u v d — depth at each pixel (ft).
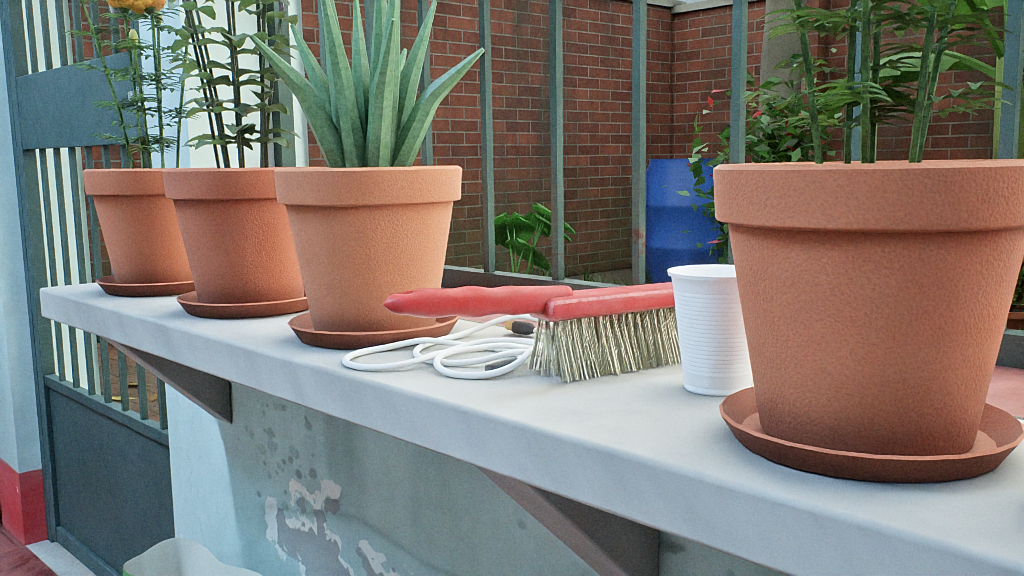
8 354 7.230
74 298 3.799
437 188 2.639
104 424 6.419
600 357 2.348
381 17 2.772
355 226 2.581
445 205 2.729
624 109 24.627
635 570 2.534
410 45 19.708
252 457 4.394
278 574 4.325
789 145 16.086
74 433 6.907
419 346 2.601
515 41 21.747
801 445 1.536
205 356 2.947
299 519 4.123
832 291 1.497
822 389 1.557
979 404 1.579
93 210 6.147
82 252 6.417
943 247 1.435
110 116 5.657
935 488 1.488
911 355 1.489
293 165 4.831
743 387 2.082
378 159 2.681
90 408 6.593
